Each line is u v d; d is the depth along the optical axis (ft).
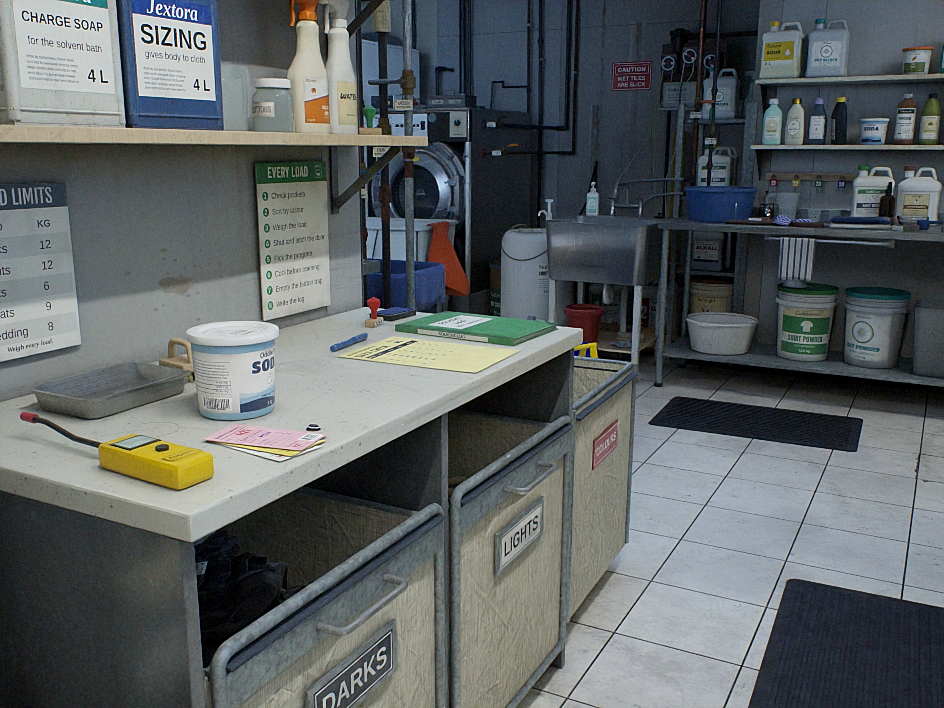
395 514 5.149
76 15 4.158
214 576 4.646
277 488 3.649
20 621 3.871
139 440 3.675
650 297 19.773
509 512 5.898
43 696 3.903
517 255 17.528
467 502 5.211
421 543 4.815
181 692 3.453
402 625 4.796
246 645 3.634
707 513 10.315
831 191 15.687
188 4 4.734
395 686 4.803
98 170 5.048
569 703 6.765
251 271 6.254
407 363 5.490
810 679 7.032
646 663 7.298
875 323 14.398
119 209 5.204
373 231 17.510
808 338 14.933
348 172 7.126
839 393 15.440
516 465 5.787
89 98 4.272
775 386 15.880
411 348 5.902
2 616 3.929
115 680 3.636
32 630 3.842
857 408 14.545
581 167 22.415
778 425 13.544
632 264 15.543
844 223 14.404
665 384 15.989
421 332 6.361
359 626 4.071
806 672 7.142
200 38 4.830
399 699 4.857
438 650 5.179
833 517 10.215
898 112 14.547
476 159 19.164
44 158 4.741
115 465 3.605
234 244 6.076
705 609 8.158
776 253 16.326
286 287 6.546
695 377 16.489
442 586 5.095
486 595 5.728
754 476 11.494
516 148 20.836
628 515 8.778
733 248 17.835
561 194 22.806
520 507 6.070
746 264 16.615
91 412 4.314
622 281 15.708
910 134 14.520
